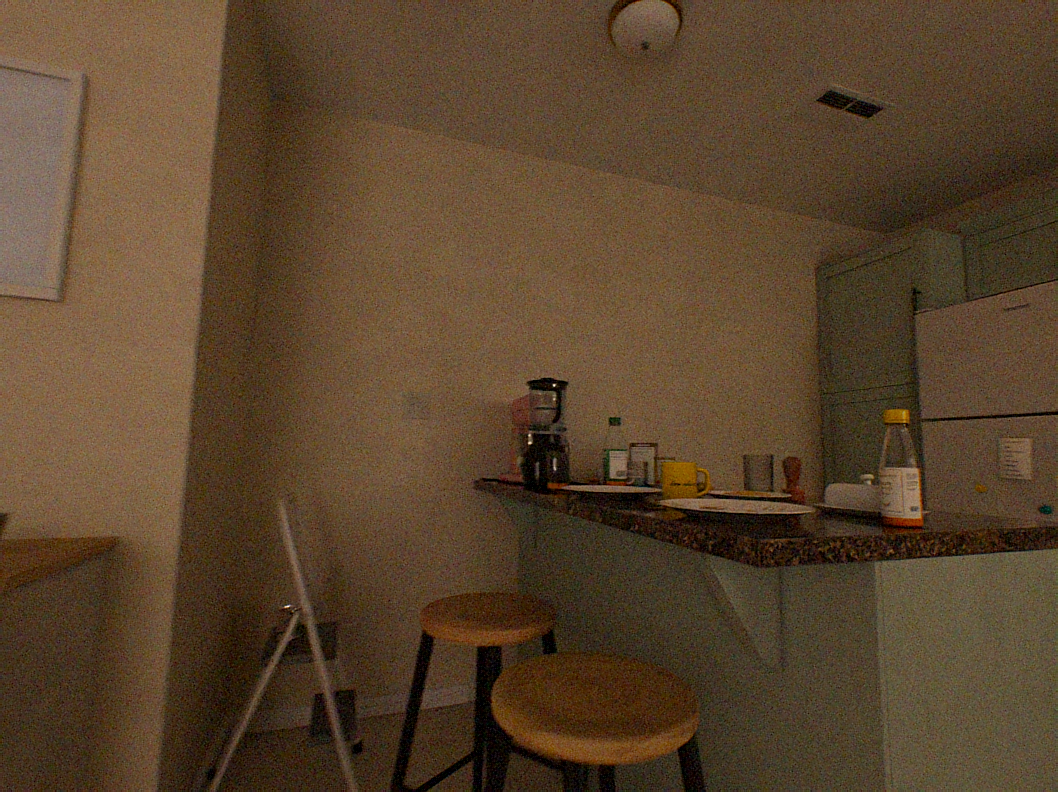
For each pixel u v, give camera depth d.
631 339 2.608
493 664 1.132
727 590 0.889
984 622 0.834
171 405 1.256
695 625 1.141
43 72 1.212
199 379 1.327
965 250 2.573
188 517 1.300
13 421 1.152
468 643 1.139
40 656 0.932
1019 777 0.828
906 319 2.553
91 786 1.138
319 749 1.812
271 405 2.033
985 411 2.068
